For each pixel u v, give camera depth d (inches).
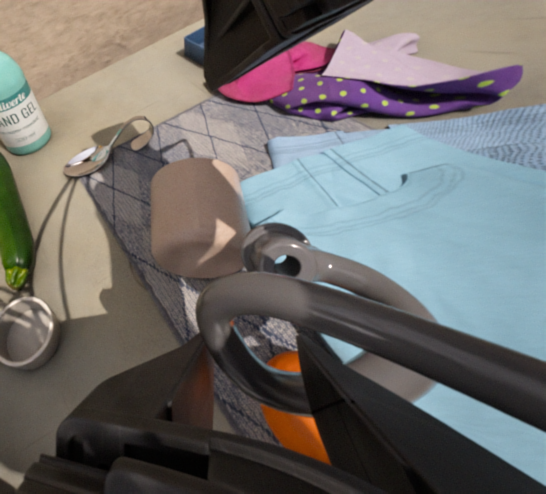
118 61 22.35
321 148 13.95
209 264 10.73
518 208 10.21
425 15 17.88
